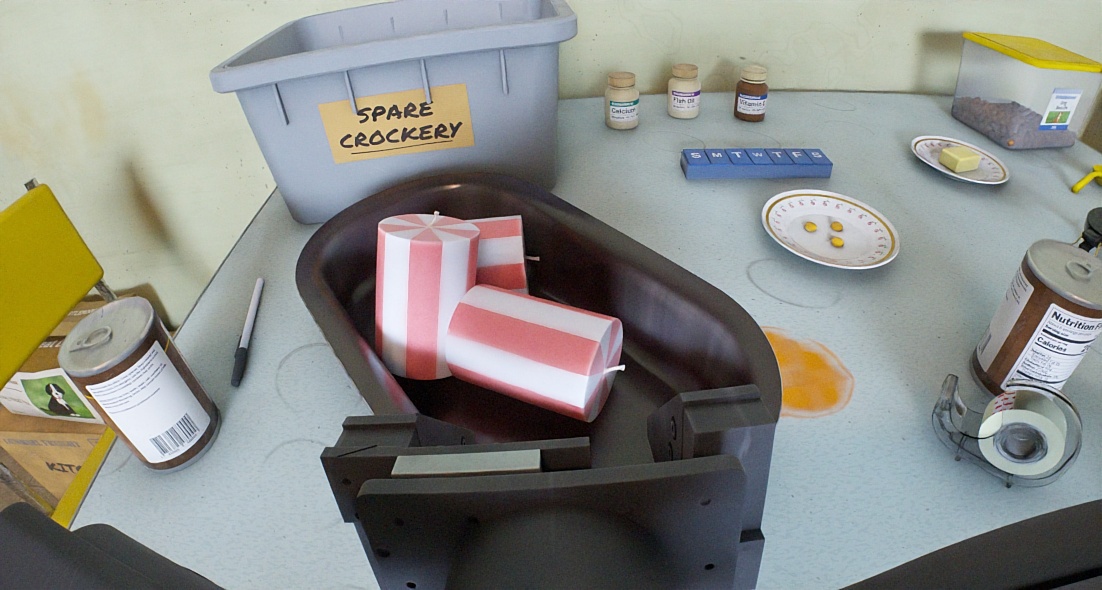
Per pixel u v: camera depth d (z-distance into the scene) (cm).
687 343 36.0
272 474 33.2
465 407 37.0
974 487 27.9
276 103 49.2
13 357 56.3
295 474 33.2
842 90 91.4
